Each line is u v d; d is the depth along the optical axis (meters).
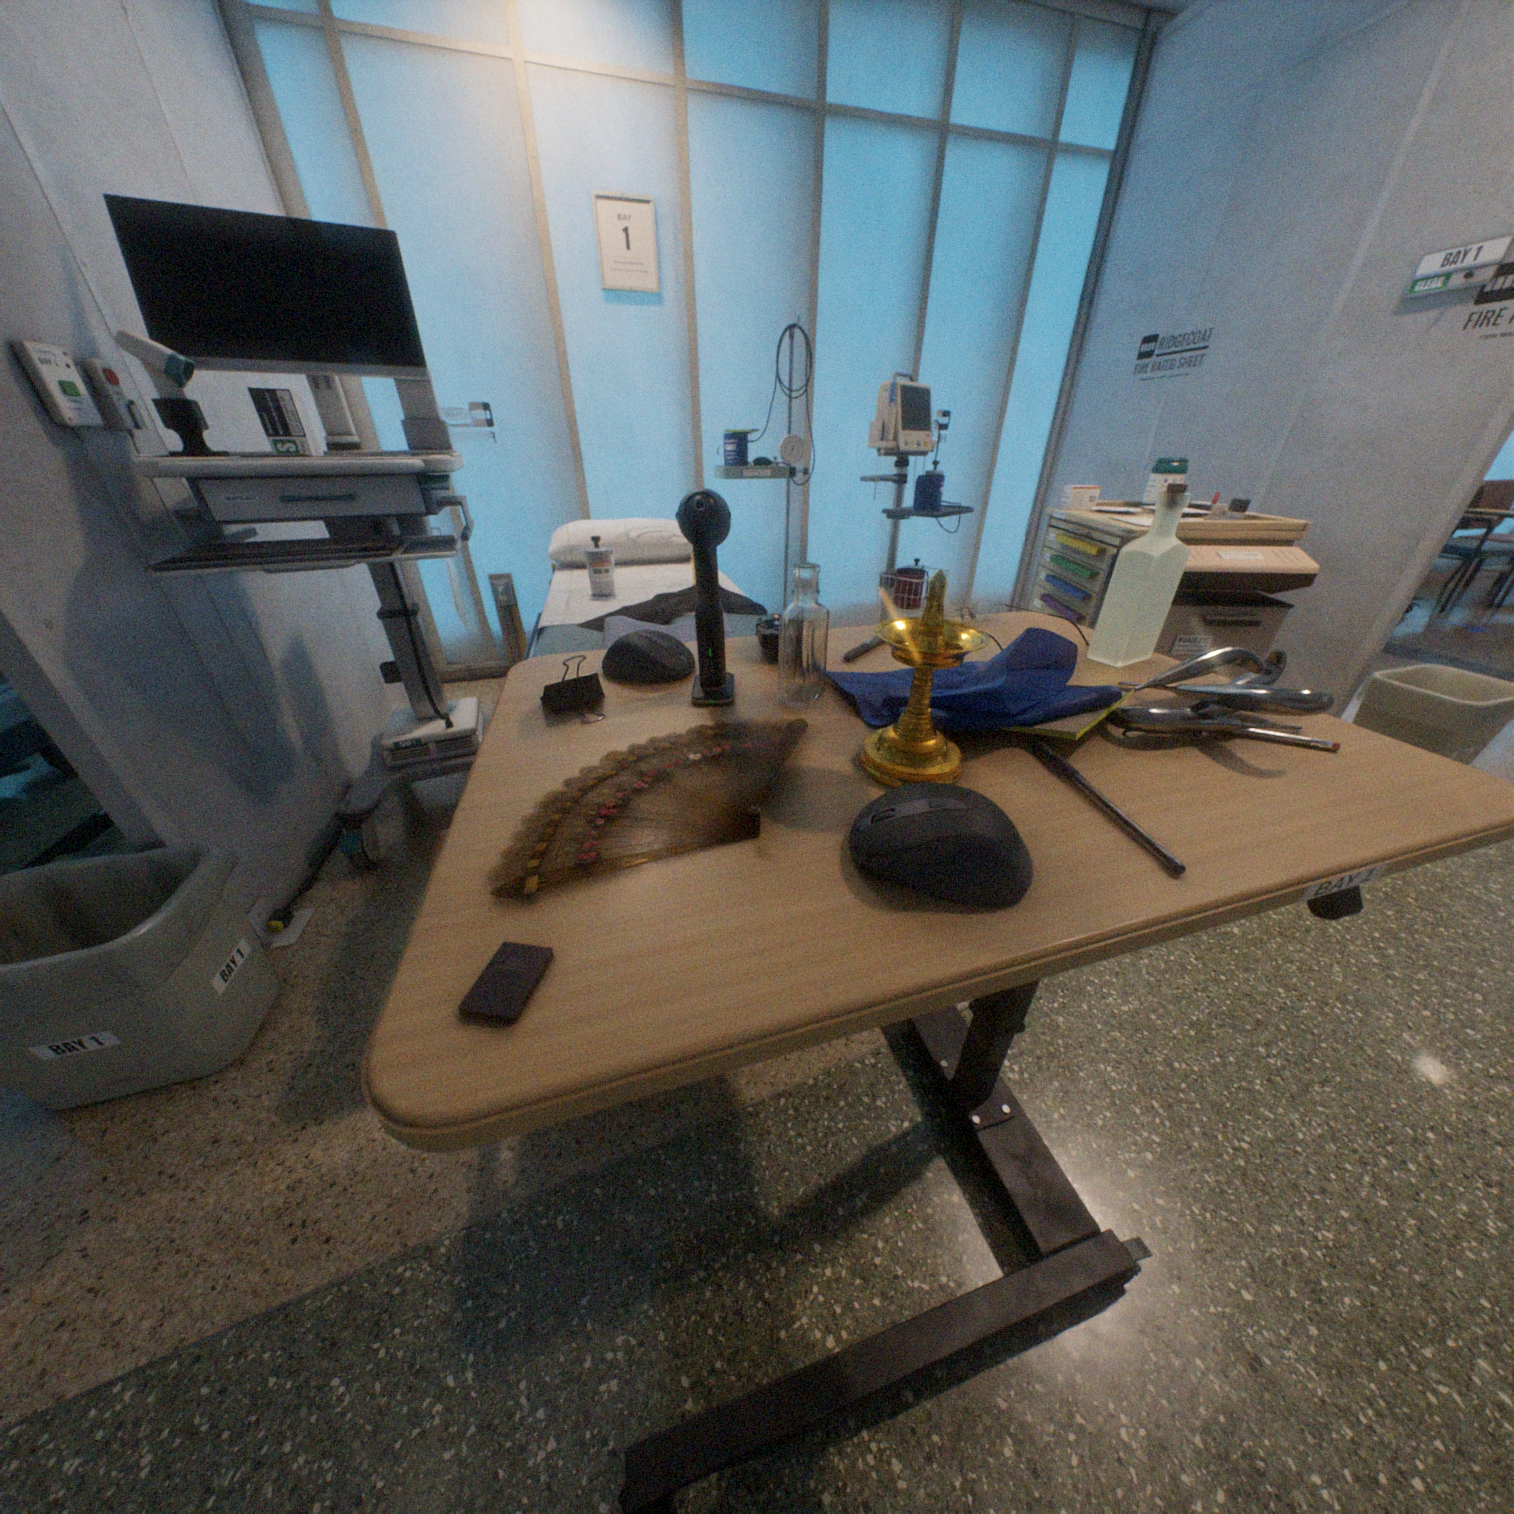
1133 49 2.343
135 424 1.104
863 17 2.061
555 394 2.341
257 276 1.150
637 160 2.071
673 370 2.421
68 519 0.971
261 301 1.158
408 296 1.255
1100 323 2.753
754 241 2.288
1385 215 1.754
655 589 1.805
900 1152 0.913
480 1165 0.898
